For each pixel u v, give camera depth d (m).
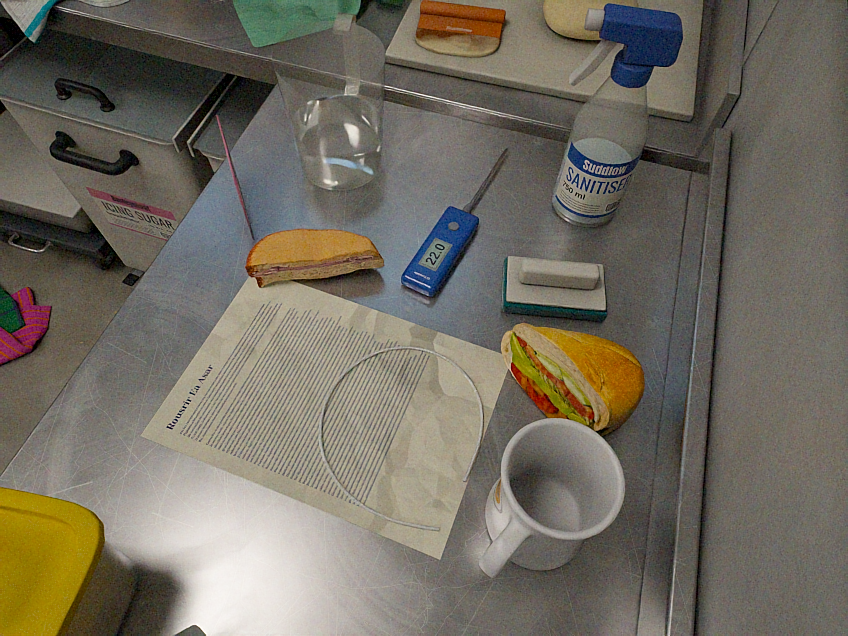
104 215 1.467
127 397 0.605
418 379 0.622
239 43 0.935
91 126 1.182
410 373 0.625
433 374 0.625
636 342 0.652
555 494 0.557
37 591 0.411
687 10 0.979
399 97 0.900
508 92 0.892
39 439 0.581
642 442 0.593
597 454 0.473
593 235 0.728
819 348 0.387
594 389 0.552
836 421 0.346
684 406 0.542
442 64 0.897
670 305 0.678
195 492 0.558
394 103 0.844
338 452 0.579
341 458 0.576
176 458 0.574
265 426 0.591
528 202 0.754
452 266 0.689
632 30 0.553
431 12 0.941
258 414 0.598
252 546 0.534
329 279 0.685
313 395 0.610
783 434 0.401
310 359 0.631
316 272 0.670
